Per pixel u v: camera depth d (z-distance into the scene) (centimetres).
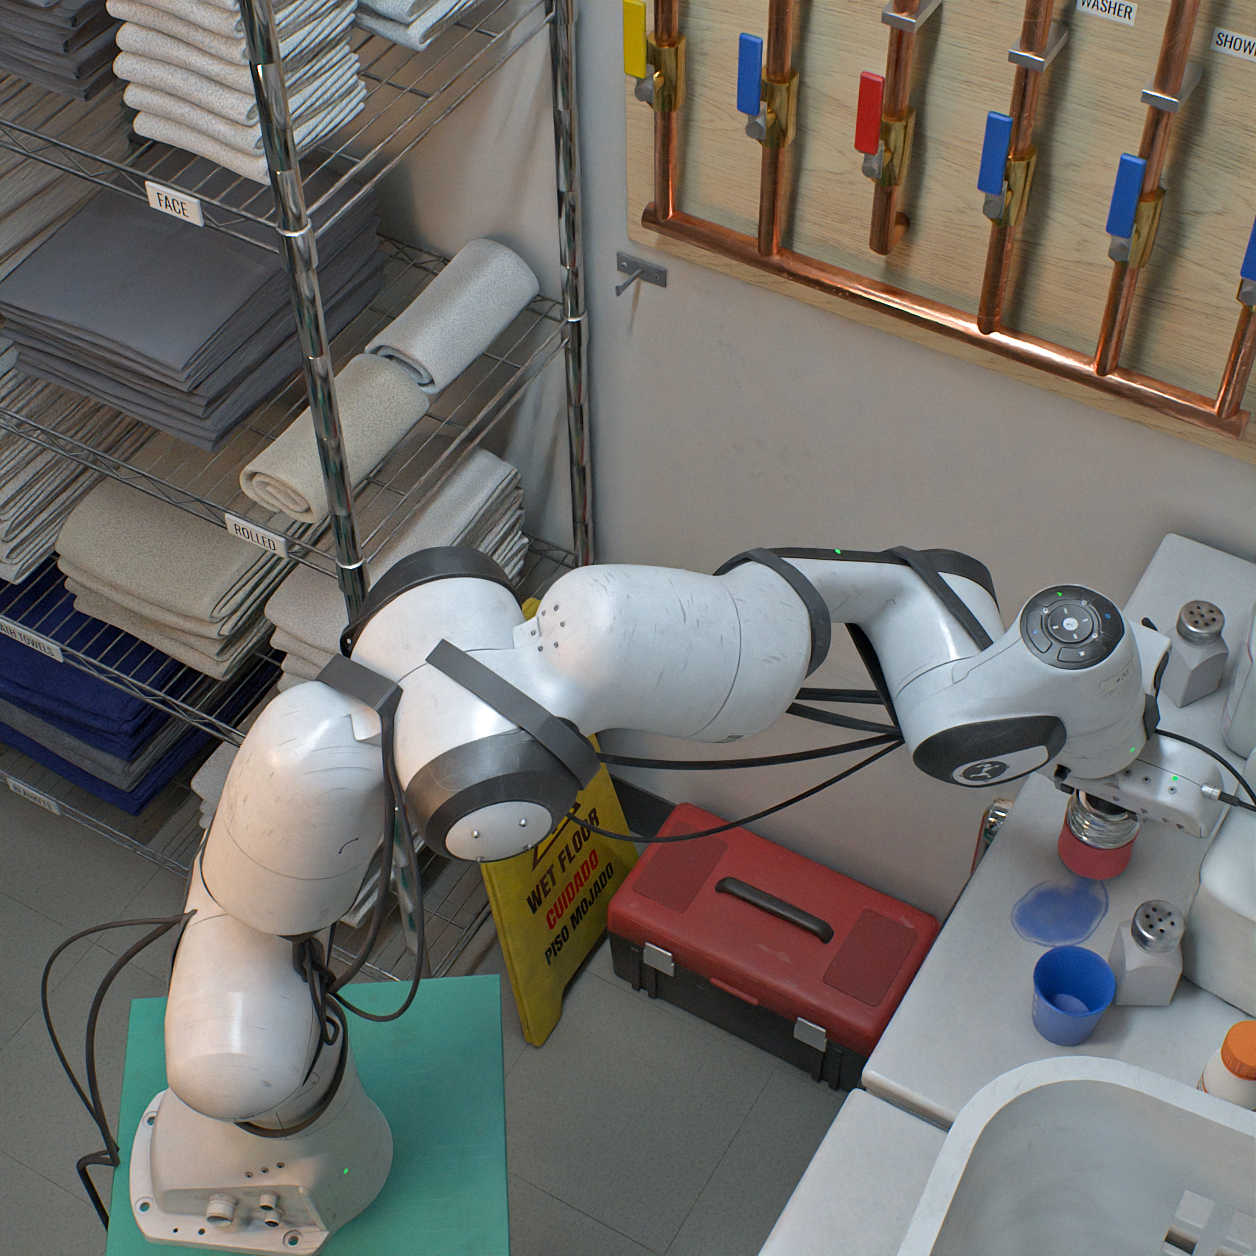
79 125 225.4
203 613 232.8
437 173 224.0
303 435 202.8
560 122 203.4
